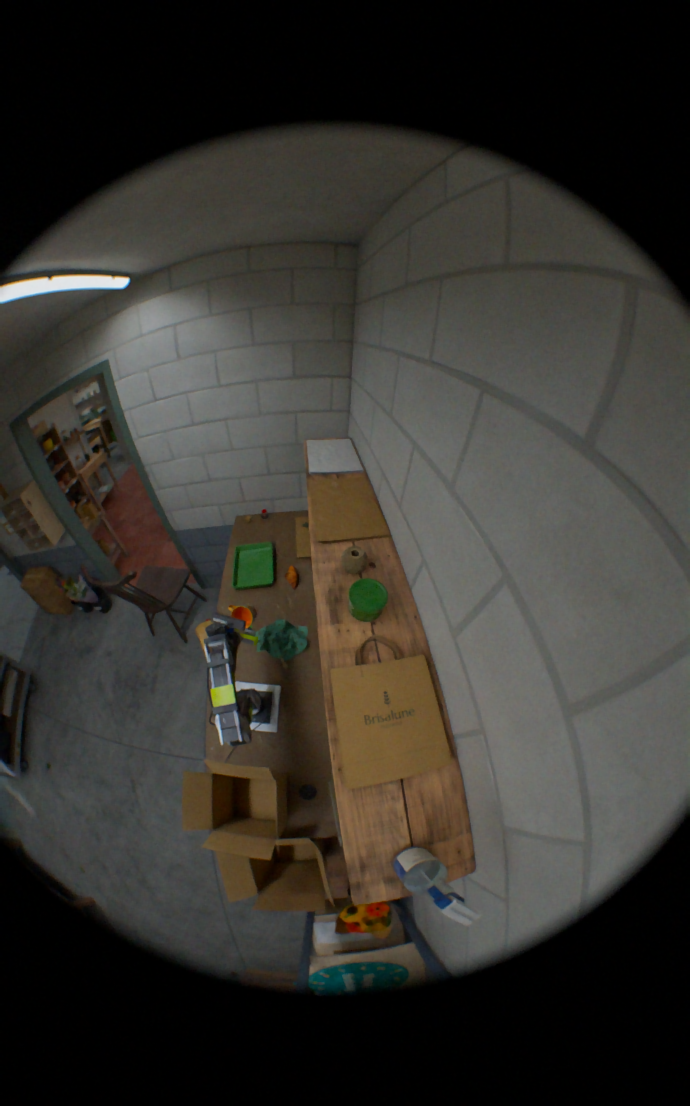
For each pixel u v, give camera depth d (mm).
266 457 1462
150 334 752
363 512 865
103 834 632
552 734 189
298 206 256
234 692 633
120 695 1570
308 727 906
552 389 174
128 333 698
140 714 1505
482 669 358
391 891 193
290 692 1002
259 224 345
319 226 406
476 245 147
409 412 562
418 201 155
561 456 190
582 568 181
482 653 362
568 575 201
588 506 167
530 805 175
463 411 353
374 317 652
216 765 560
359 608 565
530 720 233
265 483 1601
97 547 1907
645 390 67
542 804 156
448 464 433
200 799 492
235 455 1415
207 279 623
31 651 1554
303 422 1322
